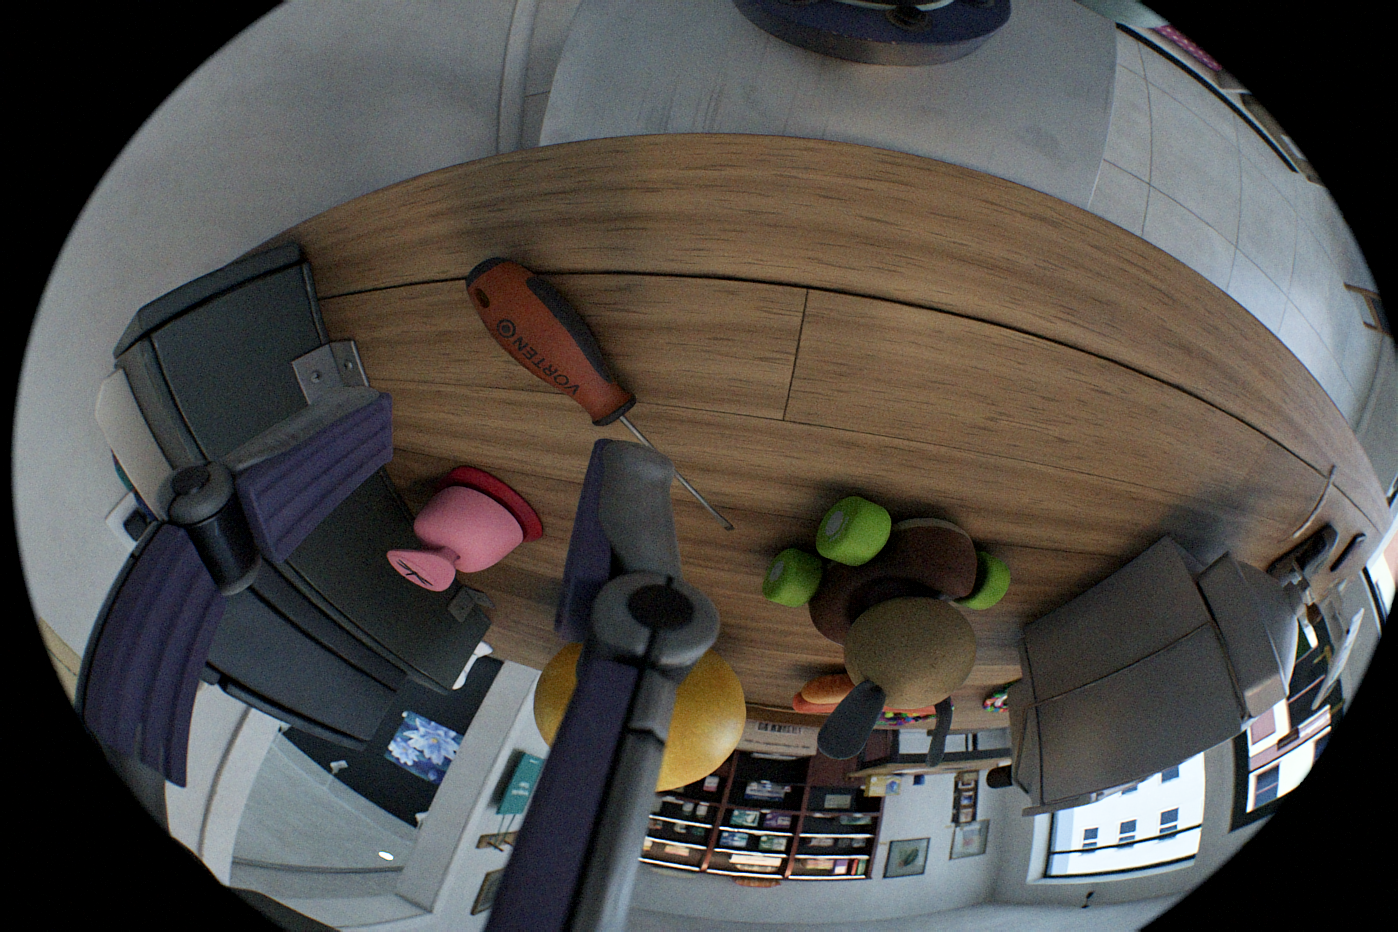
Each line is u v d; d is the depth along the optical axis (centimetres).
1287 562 10.4
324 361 15.9
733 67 15.2
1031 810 11.4
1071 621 18.0
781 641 26.9
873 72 13.7
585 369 12.7
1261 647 5.0
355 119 29.7
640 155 9.2
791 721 37.3
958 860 193.4
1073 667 15.9
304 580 16.2
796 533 18.8
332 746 248.9
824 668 29.4
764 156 8.8
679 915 165.1
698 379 14.4
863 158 8.2
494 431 18.1
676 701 19.5
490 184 10.2
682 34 13.3
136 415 9.5
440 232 11.6
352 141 32.8
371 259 12.5
